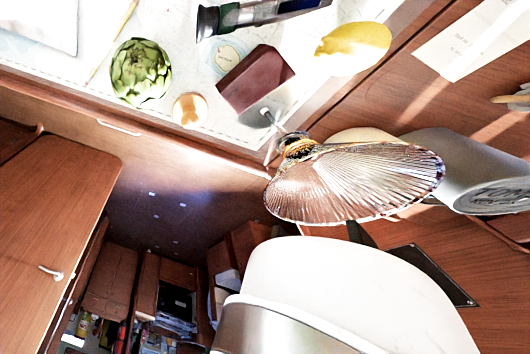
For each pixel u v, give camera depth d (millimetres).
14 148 1354
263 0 189
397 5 188
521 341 253
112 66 224
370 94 243
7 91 1382
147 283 2431
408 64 216
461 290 305
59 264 855
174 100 315
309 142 180
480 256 301
